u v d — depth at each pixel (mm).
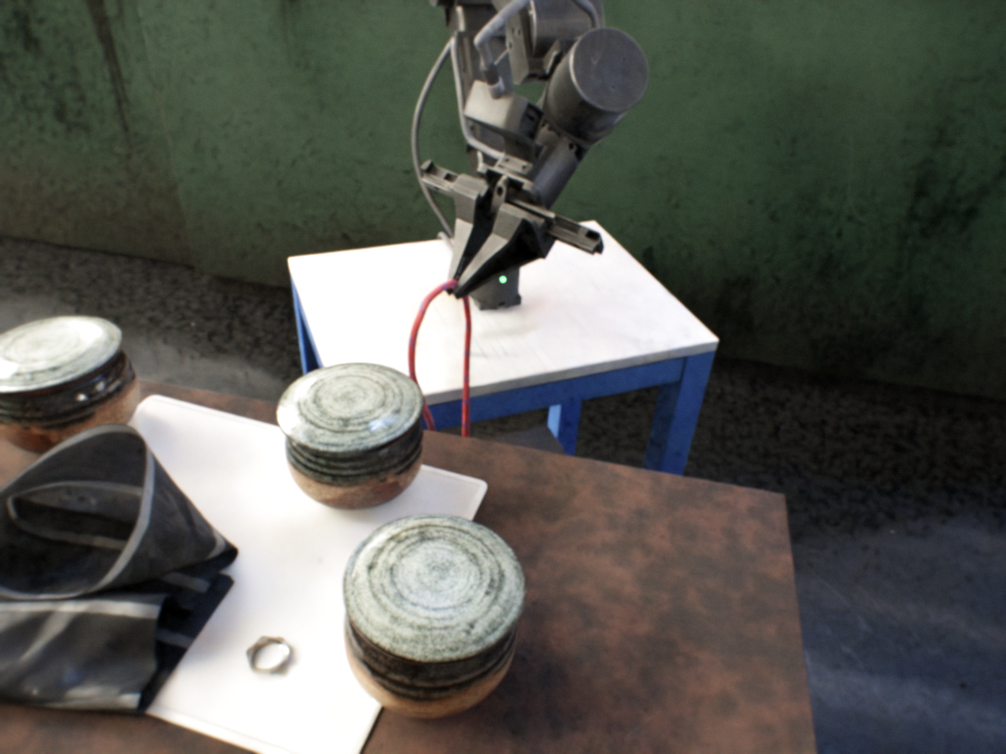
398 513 603
